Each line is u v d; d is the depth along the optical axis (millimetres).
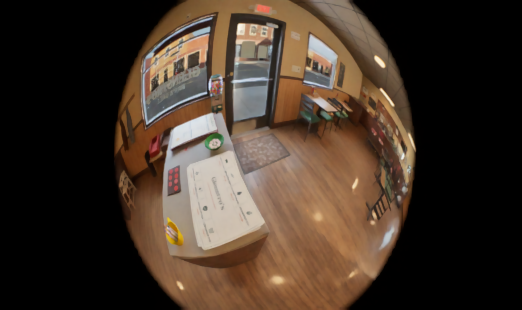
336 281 620
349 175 2046
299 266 979
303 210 1529
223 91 1721
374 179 2001
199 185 431
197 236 293
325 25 1448
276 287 778
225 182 465
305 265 978
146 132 1018
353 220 1331
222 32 1071
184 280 452
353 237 1102
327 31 1603
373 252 547
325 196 1695
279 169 1989
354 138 3275
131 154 678
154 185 1240
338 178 1970
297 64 2049
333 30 1453
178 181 428
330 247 1102
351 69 2962
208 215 359
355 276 446
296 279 846
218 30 1009
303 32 1561
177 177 440
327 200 1644
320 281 740
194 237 297
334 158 2353
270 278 874
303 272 908
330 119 2641
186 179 452
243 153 2121
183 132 636
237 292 668
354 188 1809
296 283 800
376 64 872
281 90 2277
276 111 2531
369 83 3447
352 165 2278
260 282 826
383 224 881
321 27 1501
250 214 393
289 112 2736
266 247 1161
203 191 418
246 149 2197
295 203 1600
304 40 1709
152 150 1096
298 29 1488
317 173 2013
